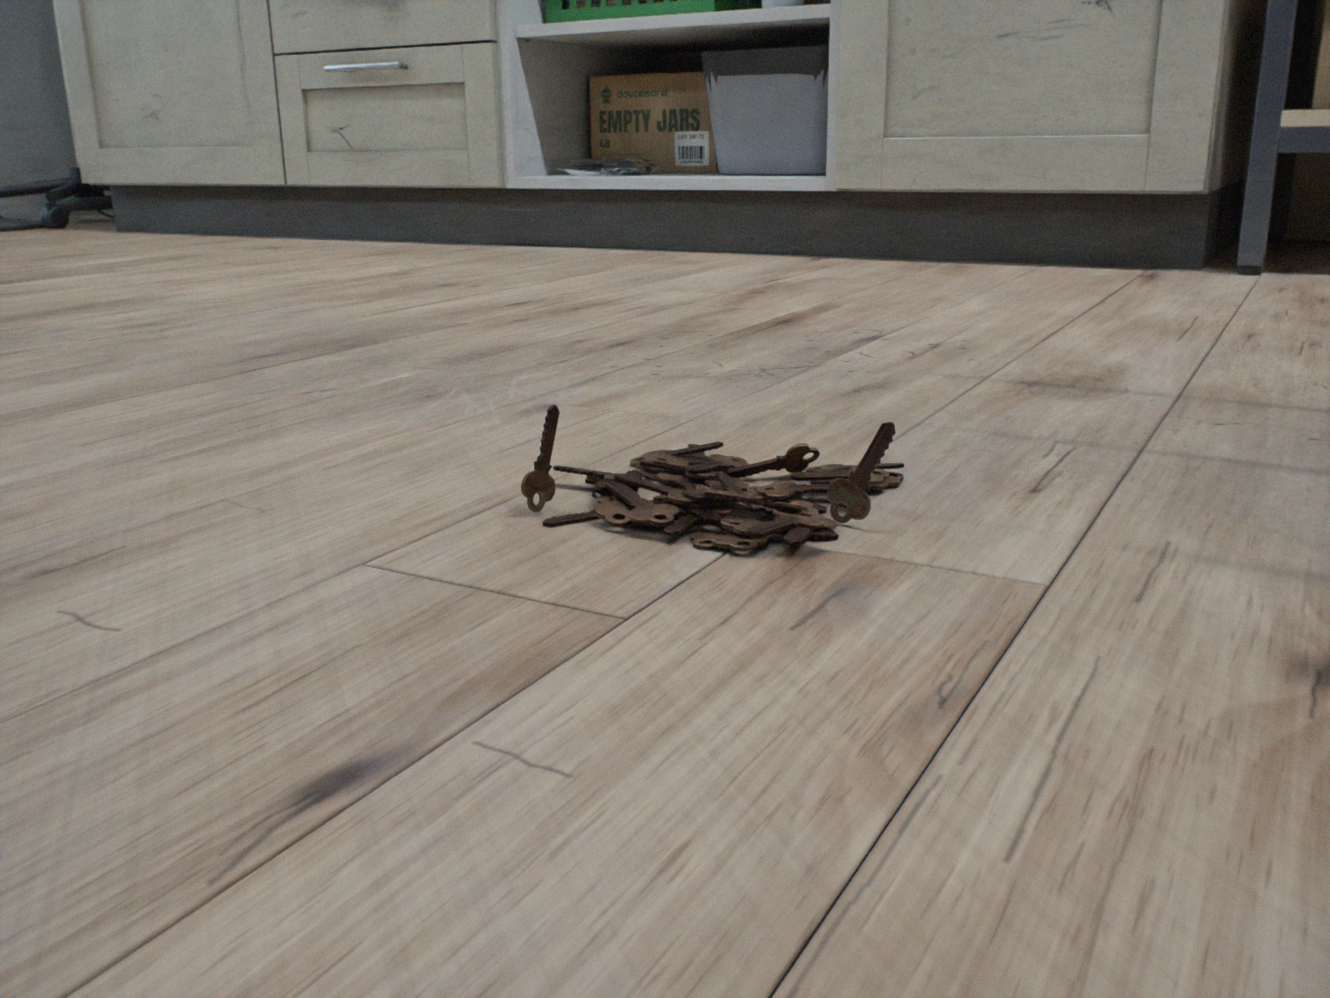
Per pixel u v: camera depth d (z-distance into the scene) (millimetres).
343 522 591
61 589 507
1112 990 262
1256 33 1878
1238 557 525
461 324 1224
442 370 979
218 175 2354
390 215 2256
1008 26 1588
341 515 603
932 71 1650
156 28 2346
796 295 1407
